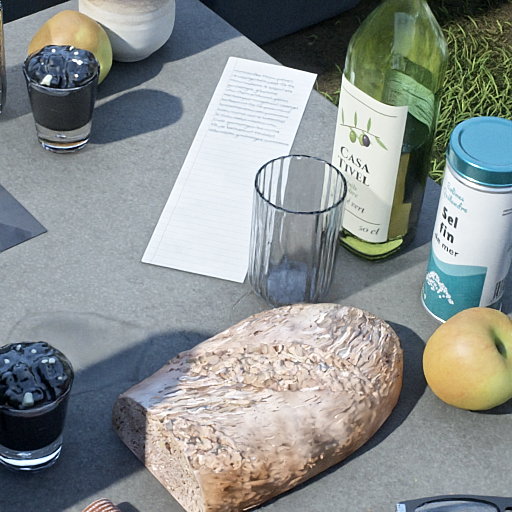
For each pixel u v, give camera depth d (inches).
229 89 52.00
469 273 42.73
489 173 40.26
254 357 39.75
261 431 38.38
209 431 37.91
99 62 50.21
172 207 47.29
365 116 42.72
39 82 46.95
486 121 41.75
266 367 39.42
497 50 114.44
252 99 51.67
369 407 40.01
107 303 44.05
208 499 37.74
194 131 50.21
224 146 49.70
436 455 40.65
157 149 49.40
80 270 44.99
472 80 111.44
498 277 43.12
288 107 51.47
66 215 46.75
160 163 48.88
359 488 39.66
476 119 41.76
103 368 42.17
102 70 50.40
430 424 41.44
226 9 106.49
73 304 43.93
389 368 40.85
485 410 41.95
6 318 43.36
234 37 54.33
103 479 39.34
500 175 40.28
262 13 109.10
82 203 47.21
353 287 45.20
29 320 43.35
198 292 44.62
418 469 40.26
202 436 37.99
